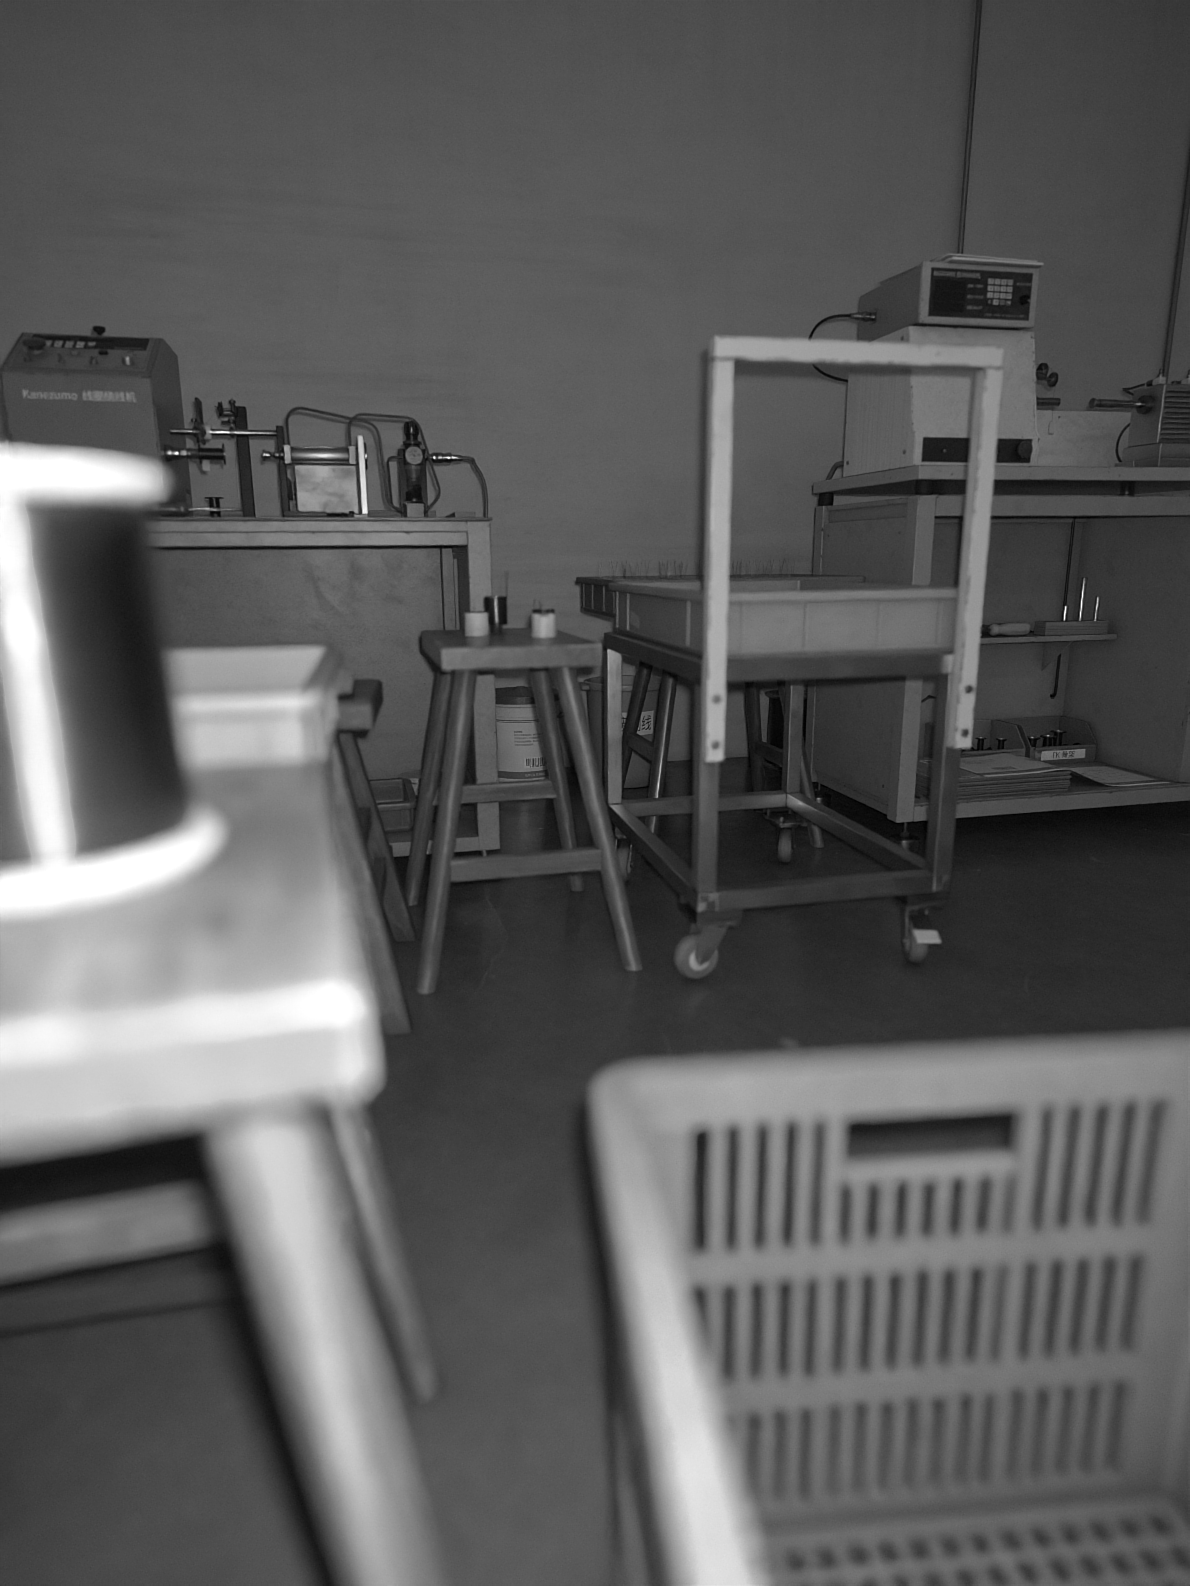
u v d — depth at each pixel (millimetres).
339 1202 685
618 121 2749
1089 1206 1010
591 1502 699
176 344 2623
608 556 3017
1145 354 3278
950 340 2045
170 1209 652
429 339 2762
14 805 367
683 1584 299
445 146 2664
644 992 1511
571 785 2884
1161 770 2437
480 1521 686
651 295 2873
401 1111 1192
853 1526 664
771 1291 619
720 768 3095
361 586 2413
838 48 2839
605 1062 1303
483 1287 904
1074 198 3101
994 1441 664
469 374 2807
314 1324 358
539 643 1486
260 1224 352
